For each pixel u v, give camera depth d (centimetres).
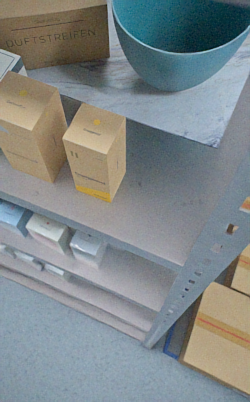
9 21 51.5
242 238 31.0
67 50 57.2
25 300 176.4
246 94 56.2
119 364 163.8
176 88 51.6
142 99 56.3
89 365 164.0
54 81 58.2
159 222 48.0
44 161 45.6
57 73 58.9
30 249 86.6
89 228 48.5
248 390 127.1
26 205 51.7
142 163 51.8
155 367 163.0
